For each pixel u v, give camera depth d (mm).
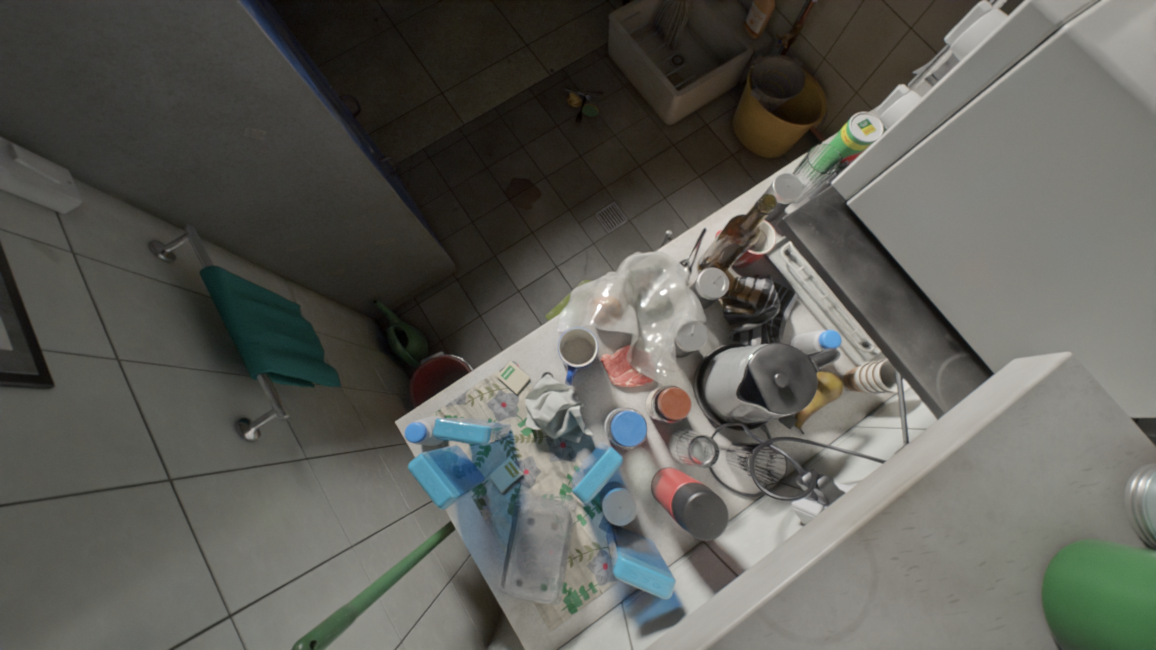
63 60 599
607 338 932
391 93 2094
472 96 2085
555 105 2070
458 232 1935
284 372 813
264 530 663
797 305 944
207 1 640
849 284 527
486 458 881
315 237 1205
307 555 712
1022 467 263
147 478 544
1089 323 375
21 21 544
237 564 587
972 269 441
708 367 871
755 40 1902
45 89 613
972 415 283
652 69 1874
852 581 250
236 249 1075
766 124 1811
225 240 1032
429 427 814
